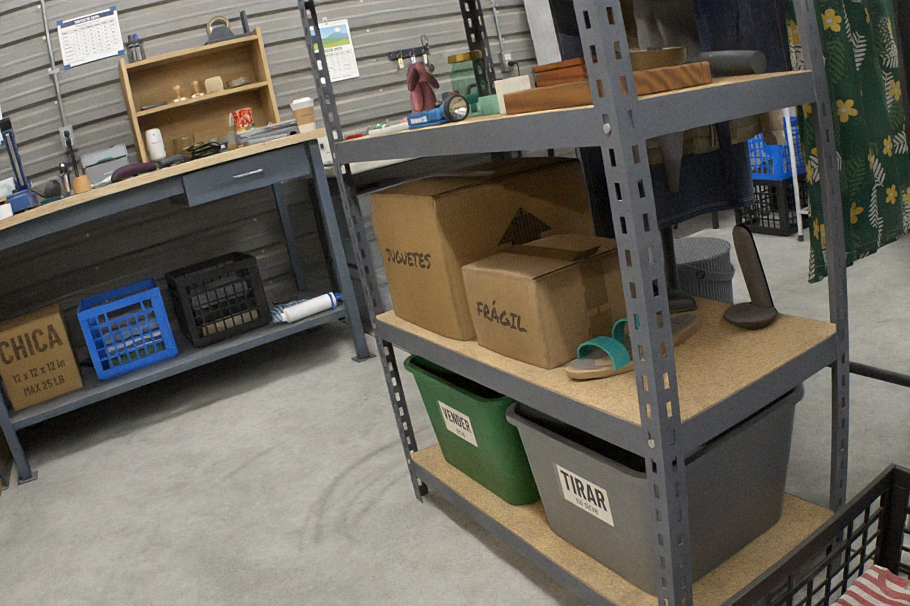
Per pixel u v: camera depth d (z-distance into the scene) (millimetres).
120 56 2908
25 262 2854
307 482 1972
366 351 2895
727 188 1285
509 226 1341
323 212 2734
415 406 2338
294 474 2034
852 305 2334
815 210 1131
